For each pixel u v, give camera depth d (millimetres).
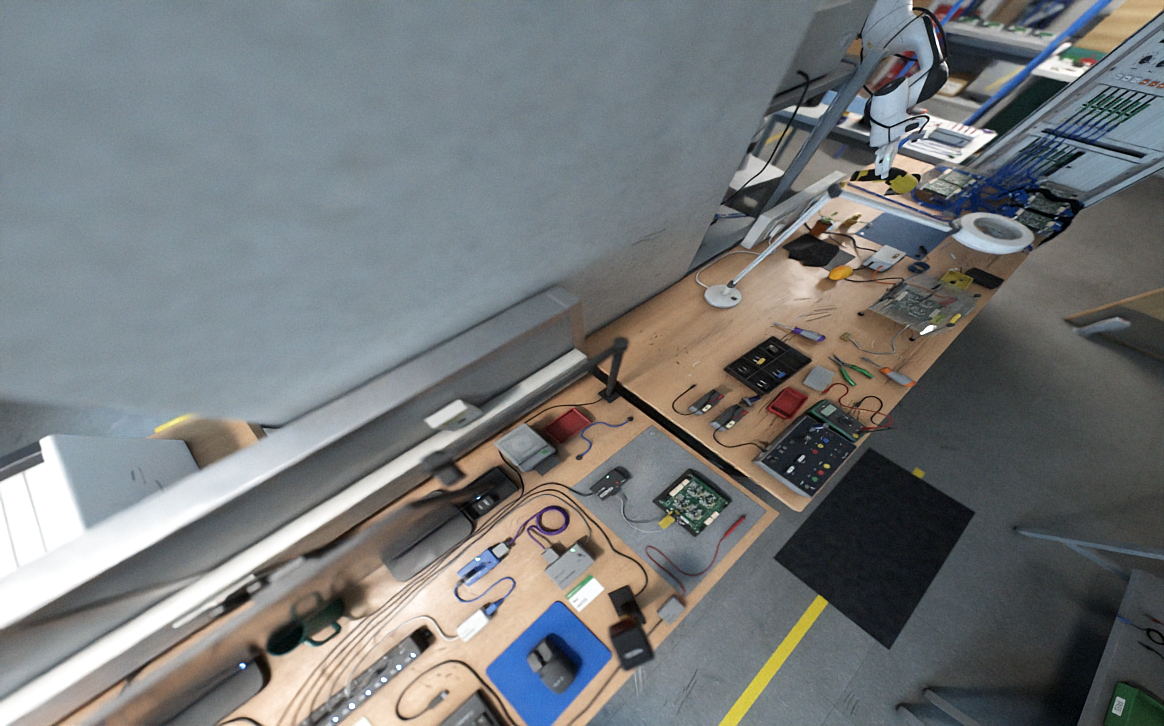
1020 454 1527
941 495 1425
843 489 1433
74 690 471
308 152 224
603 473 779
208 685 463
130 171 183
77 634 426
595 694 581
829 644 1162
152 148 181
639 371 863
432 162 280
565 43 269
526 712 566
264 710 567
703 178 599
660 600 653
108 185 182
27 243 181
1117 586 1261
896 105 850
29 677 438
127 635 471
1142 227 2429
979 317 1958
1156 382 1737
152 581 435
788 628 1184
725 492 759
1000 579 1269
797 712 1071
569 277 587
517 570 677
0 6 129
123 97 163
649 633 622
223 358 306
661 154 465
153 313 243
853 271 1069
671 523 724
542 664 578
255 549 529
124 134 172
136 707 312
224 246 237
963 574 1276
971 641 1170
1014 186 1260
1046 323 1940
